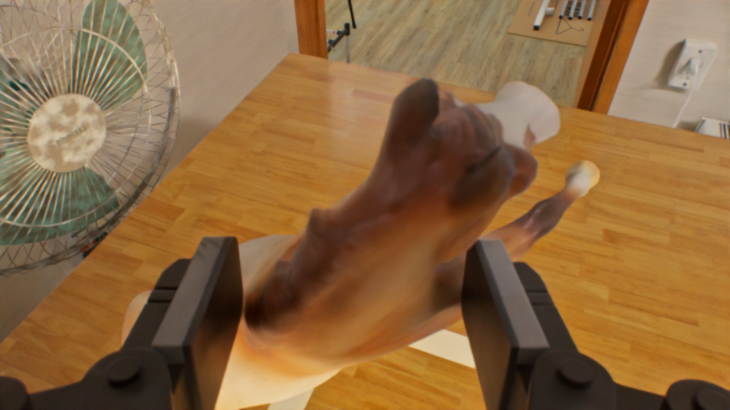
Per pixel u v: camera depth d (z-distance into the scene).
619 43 1.494
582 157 0.700
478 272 0.113
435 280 0.122
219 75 1.597
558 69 2.609
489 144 0.071
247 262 0.153
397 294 0.081
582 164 0.194
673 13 1.394
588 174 0.188
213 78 1.574
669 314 0.528
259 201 0.645
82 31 0.653
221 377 0.109
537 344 0.090
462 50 2.747
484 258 0.113
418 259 0.075
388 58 2.694
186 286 0.102
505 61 2.666
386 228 0.071
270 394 0.154
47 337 0.513
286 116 0.769
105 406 0.076
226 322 0.113
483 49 2.753
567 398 0.079
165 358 0.090
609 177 0.672
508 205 0.637
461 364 0.491
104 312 0.533
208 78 1.551
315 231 0.075
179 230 0.612
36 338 0.513
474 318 0.117
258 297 0.118
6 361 0.495
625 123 0.753
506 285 0.105
